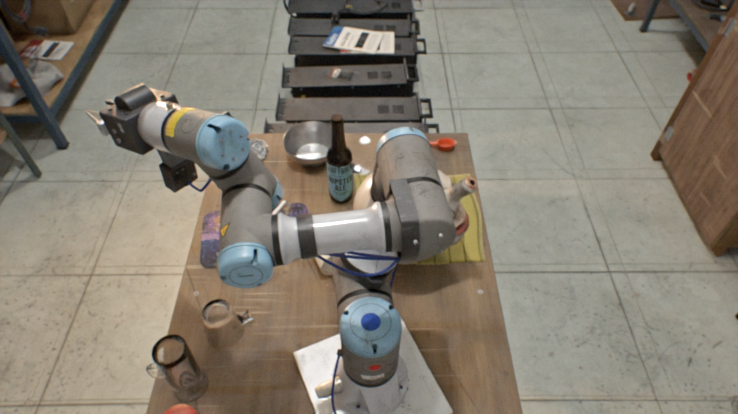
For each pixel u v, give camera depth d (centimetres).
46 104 239.1
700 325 194.5
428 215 61.7
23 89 228.8
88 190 237.1
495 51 308.8
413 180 65.4
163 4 342.1
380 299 79.6
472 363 95.8
